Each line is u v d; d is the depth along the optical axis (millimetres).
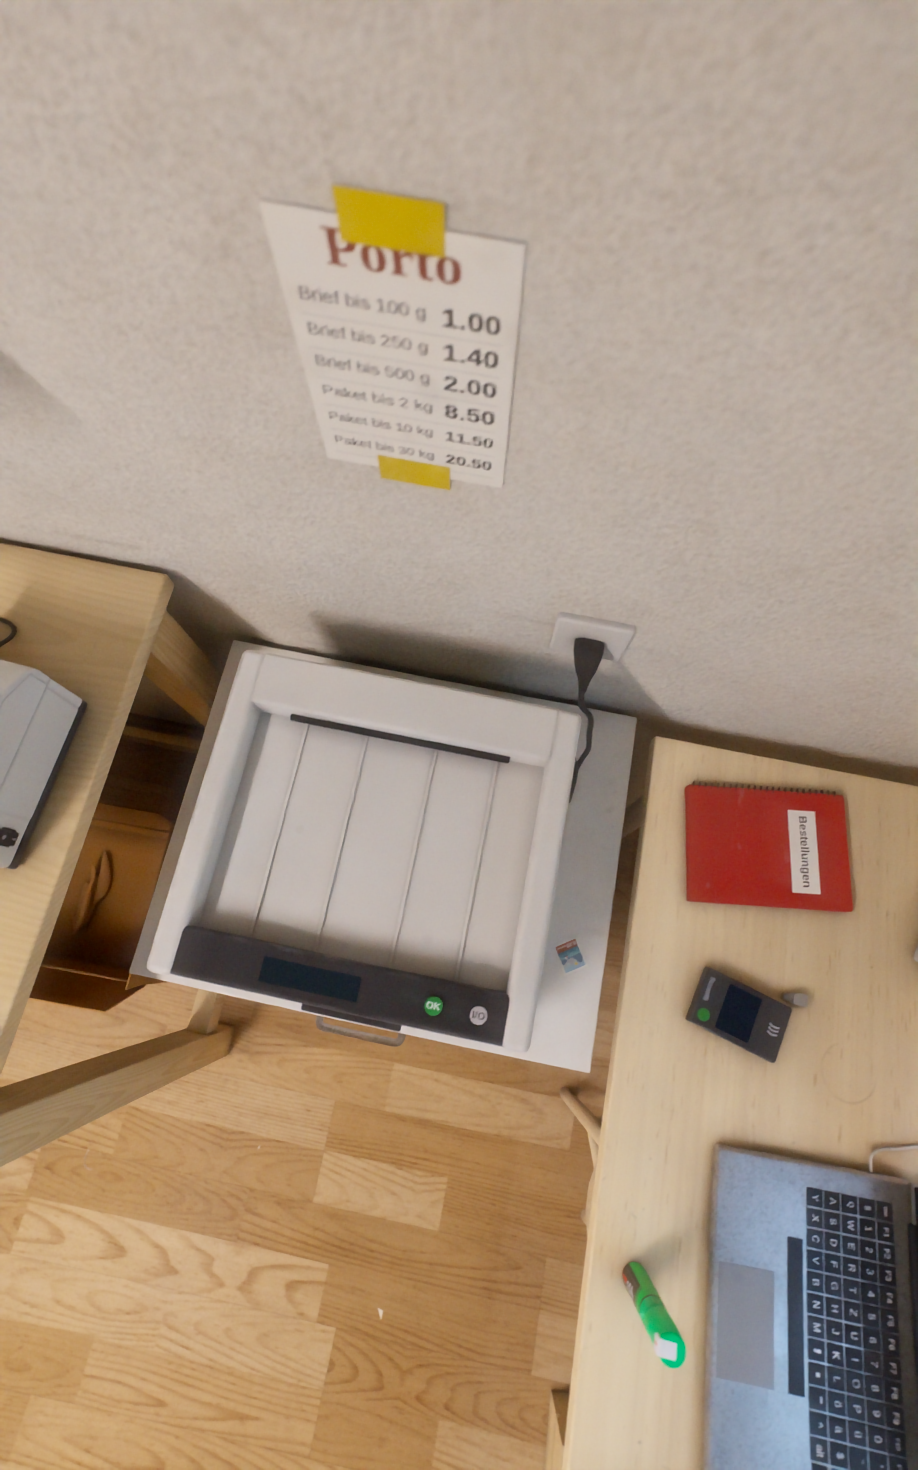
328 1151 1442
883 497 496
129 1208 1408
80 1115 907
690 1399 731
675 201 337
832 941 869
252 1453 1297
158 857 1615
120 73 336
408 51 303
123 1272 1376
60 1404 1317
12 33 331
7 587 826
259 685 771
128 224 410
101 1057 1038
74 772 760
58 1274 1375
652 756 941
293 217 381
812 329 385
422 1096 1475
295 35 306
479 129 325
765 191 326
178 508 708
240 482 641
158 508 716
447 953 723
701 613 699
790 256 351
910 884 891
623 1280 752
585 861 916
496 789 775
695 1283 760
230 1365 1334
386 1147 1446
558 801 737
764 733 972
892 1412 718
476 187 349
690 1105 812
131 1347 1342
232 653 998
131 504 719
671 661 816
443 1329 1353
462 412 497
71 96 351
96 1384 1325
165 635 898
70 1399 1319
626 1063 825
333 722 778
